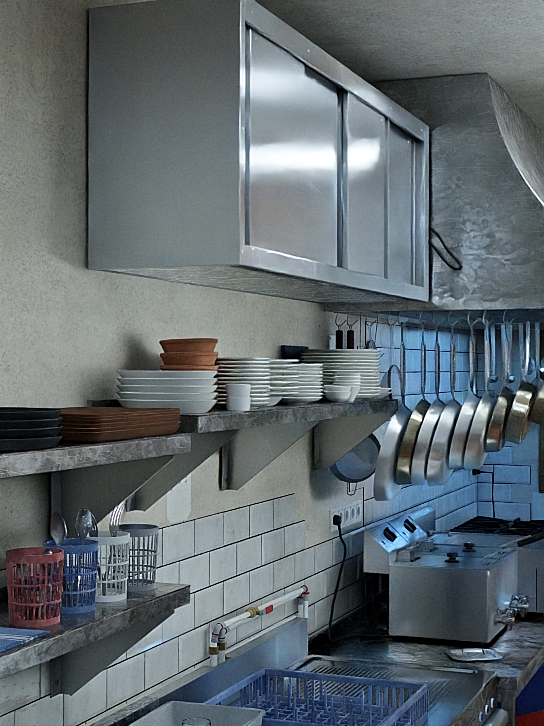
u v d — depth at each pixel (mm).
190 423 2869
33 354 2768
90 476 2827
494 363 6642
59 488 2848
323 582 4564
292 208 3181
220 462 3719
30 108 2755
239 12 2830
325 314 4604
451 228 4409
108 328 3084
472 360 4415
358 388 4005
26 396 2742
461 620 4533
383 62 4233
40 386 2795
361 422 4443
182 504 3475
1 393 2652
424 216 4361
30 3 2753
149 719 3040
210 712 3135
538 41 3952
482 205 4369
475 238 4377
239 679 3706
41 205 2798
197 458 3125
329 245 3523
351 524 4897
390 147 4094
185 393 2934
